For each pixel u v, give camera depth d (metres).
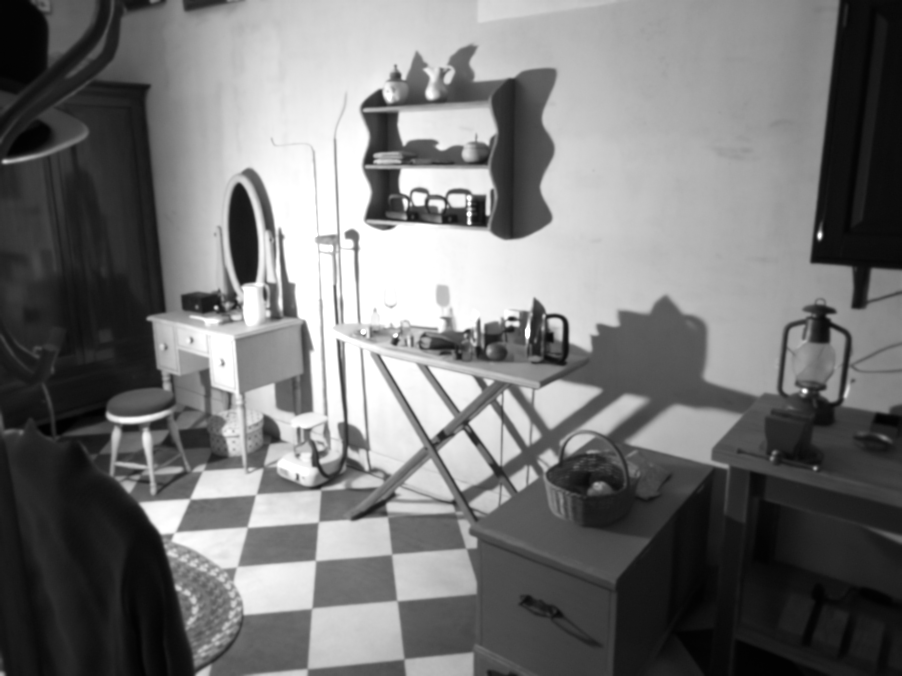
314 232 3.521
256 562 2.781
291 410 3.904
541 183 2.695
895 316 2.067
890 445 1.858
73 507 0.828
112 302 4.183
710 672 2.085
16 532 0.845
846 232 1.896
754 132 2.206
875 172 1.829
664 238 2.443
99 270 4.095
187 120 3.991
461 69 2.818
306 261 3.598
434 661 2.230
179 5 3.841
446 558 2.799
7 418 3.795
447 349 2.678
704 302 2.400
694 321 2.433
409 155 2.952
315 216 3.318
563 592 1.901
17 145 0.991
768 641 1.984
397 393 2.805
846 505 1.784
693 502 2.258
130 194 4.184
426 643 2.312
